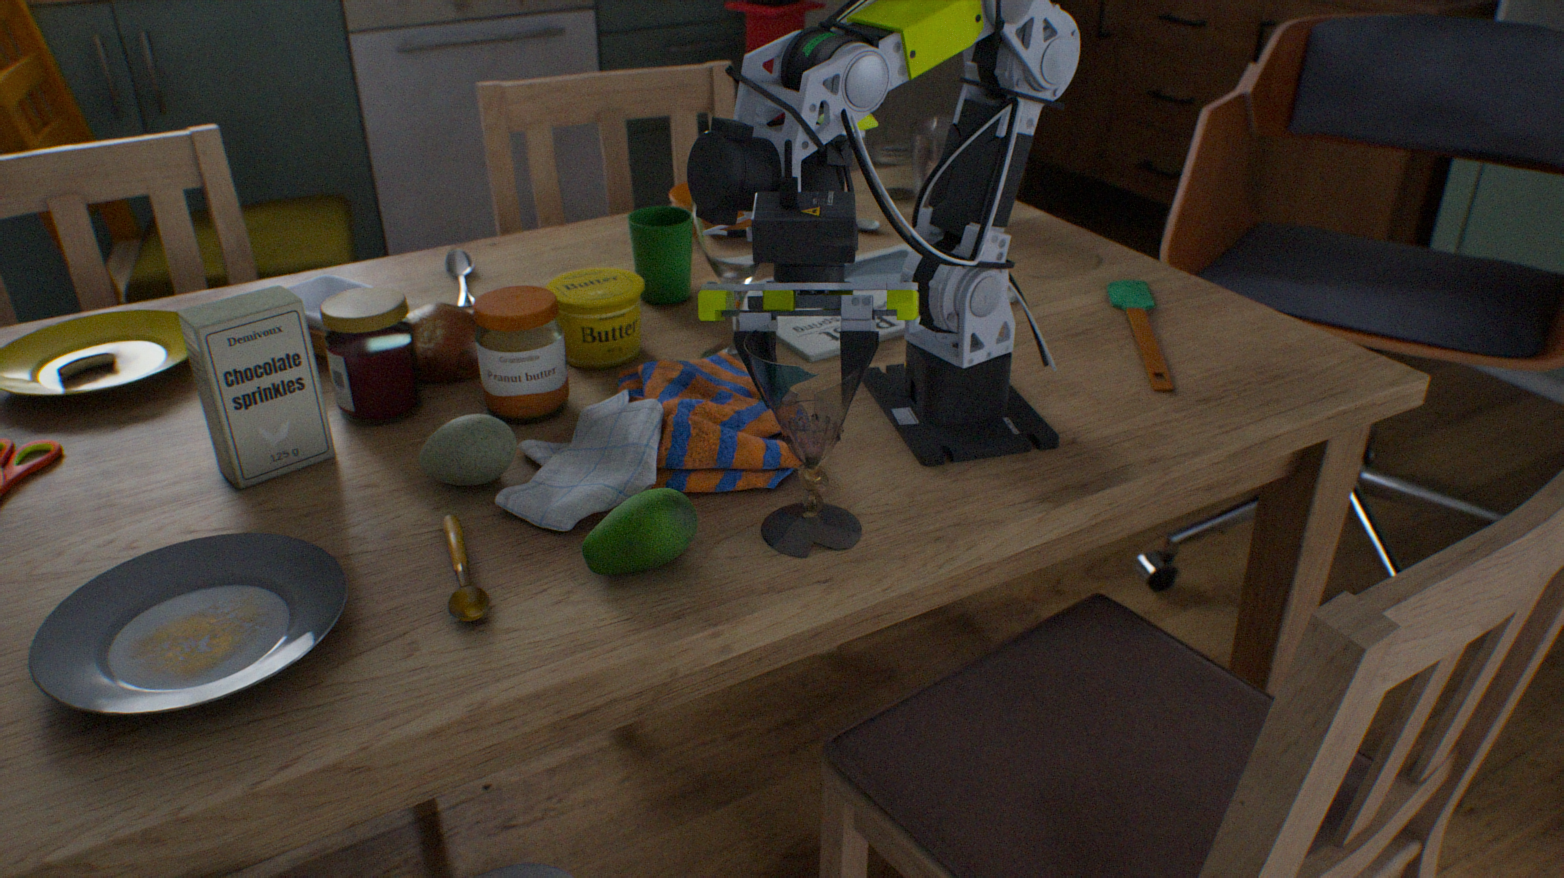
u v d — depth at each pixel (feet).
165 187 5.241
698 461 3.237
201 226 7.930
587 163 10.299
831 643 3.243
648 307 4.408
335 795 2.442
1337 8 9.173
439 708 2.546
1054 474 3.352
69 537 3.127
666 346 4.112
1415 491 6.936
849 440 3.531
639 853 5.311
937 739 3.816
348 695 2.584
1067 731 3.851
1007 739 3.806
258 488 3.330
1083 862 3.386
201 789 2.351
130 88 8.395
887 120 12.396
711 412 3.375
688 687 3.048
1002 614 6.768
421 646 2.725
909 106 12.490
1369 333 5.760
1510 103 6.373
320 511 3.224
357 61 9.049
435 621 2.804
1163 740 3.802
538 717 2.620
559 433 3.586
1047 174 13.910
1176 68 10.667
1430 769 3.237
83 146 5.036
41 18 7.973
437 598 2.882
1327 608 2.206
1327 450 3.923
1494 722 3.257
